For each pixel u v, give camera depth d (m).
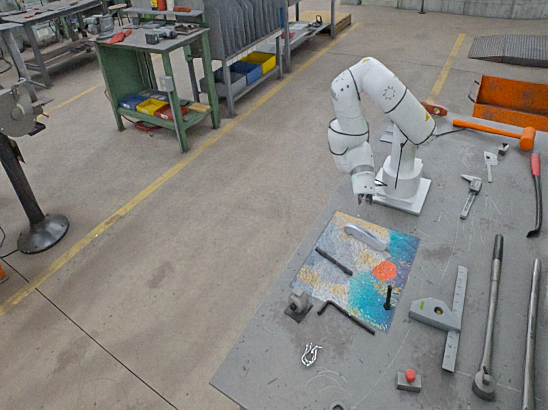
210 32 3.646
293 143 3.481
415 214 1.195
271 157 3.321
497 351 0.817
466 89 4.095
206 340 1.963
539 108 3.274
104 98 4.759
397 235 1.130
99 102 4.670
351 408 0.758
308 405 0.771
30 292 2.307
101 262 2.473
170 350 1.933
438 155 1.448
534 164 1.314
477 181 1.274
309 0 8.320
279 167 3.184
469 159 1.410
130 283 2.311
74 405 1.731
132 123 4.102
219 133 3.756
